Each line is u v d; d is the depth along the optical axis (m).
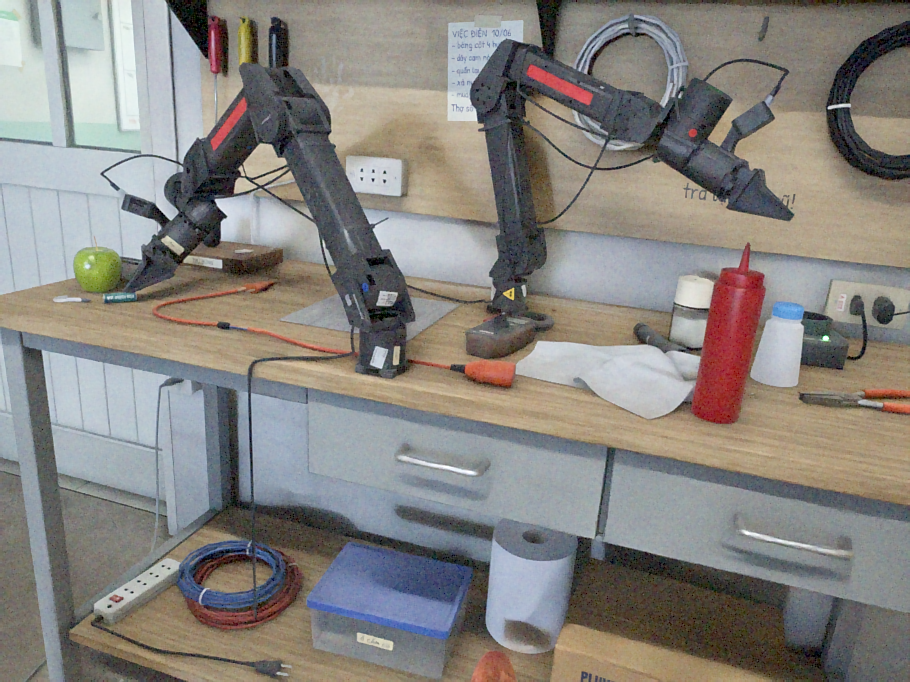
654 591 1.250
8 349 1.135
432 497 0.942
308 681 1.239
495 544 1.330
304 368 0.925
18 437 1.185
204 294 1.233
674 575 1.472
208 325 1.051
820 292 1.236
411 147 1.384
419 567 1.385
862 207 1.164
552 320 1.138
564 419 0.827
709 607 1.218
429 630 1.221
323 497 1.713
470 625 1.402
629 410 0.848
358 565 1.379
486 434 0.890
